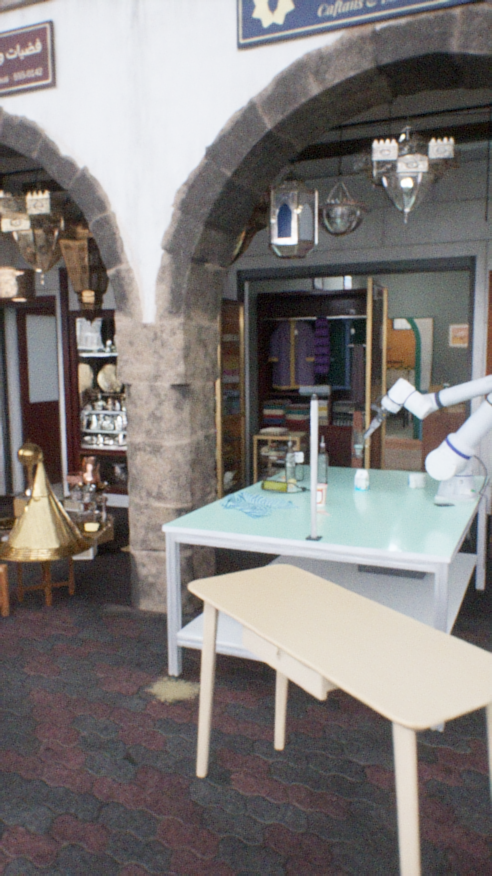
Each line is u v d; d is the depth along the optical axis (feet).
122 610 13.777
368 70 10.950
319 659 5.987
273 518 10.920
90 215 13.224
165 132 12.430
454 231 18.002
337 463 22.132
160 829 7.407
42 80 13.192
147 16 12.302
